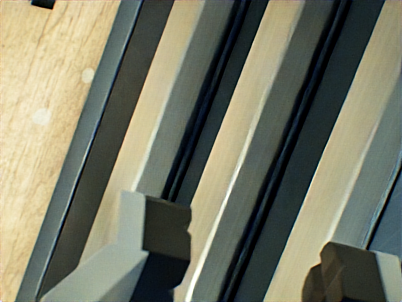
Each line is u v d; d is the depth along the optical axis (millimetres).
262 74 474
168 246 152
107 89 609
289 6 467
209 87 545
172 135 537
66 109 616
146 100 533
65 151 630
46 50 584
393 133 437
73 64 604
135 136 535
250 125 475
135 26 598
